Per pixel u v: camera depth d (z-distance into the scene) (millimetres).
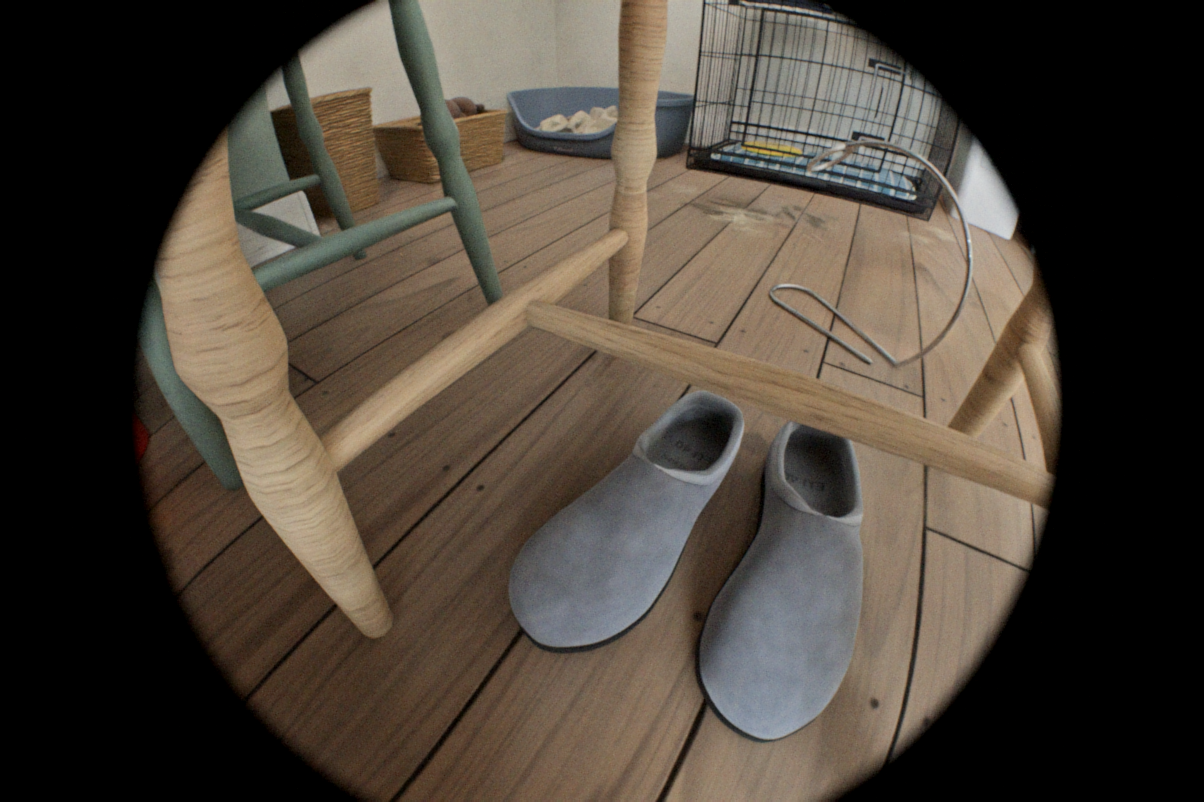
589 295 649
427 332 571
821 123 1369
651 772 222
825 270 734
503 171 1261
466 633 284
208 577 299
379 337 563
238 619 277
